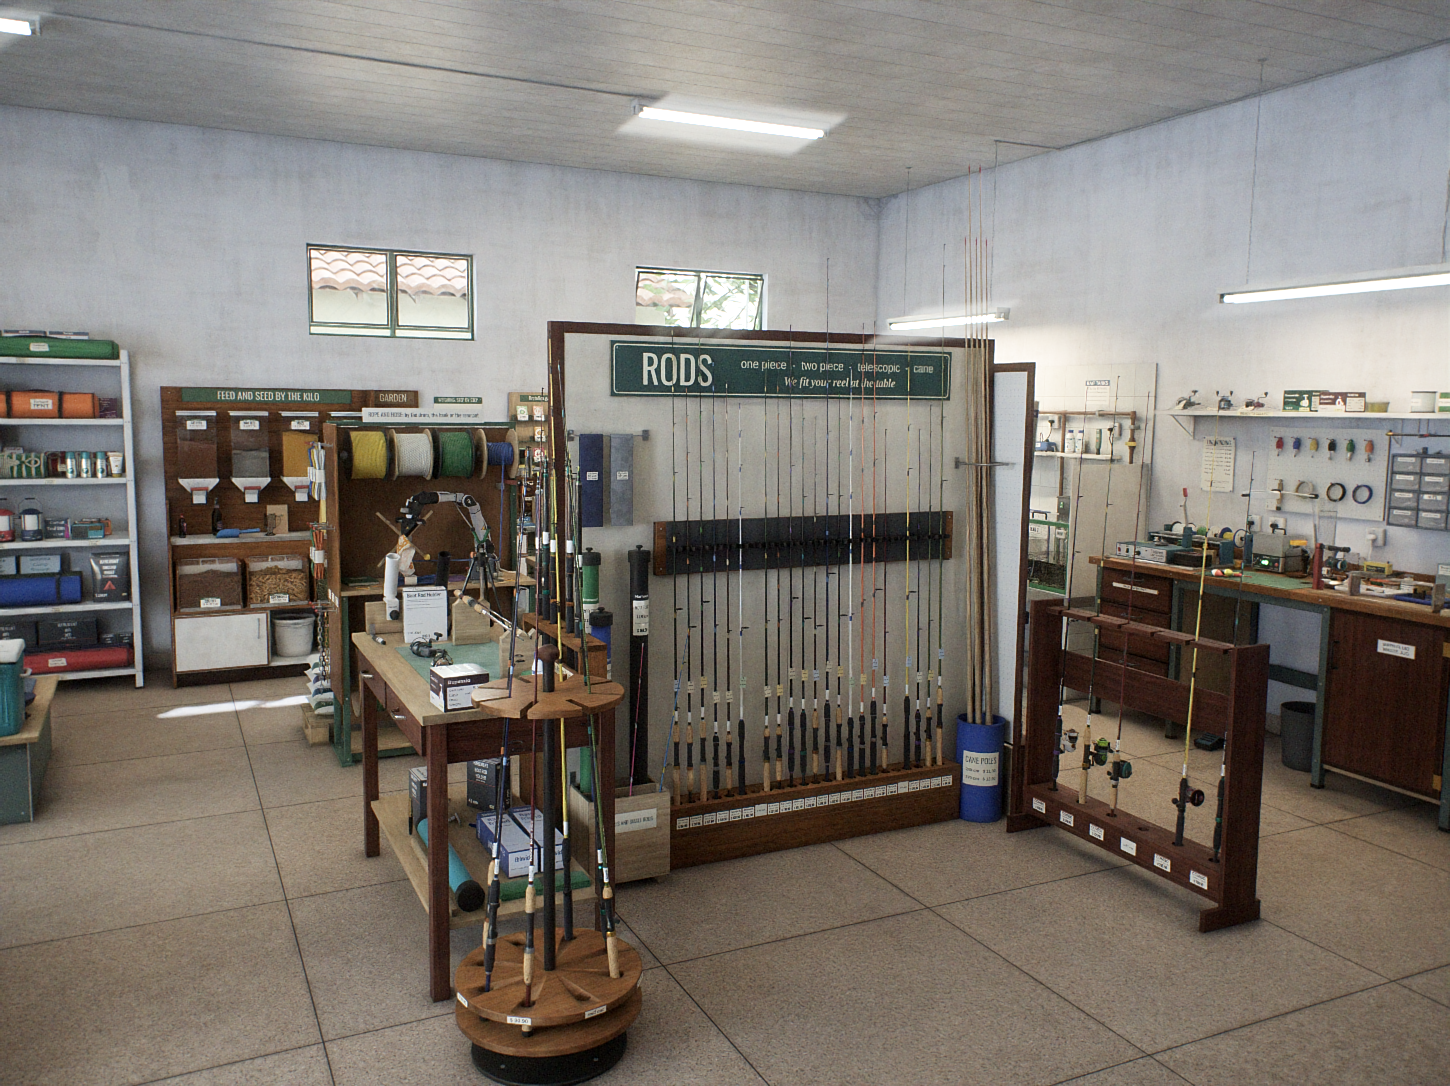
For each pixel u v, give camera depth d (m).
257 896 4.106
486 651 4.091
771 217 9.071
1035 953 3.739
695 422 4.355
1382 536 5.692
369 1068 3.064
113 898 4.088
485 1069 3.040
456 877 3.570
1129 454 7.080
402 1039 3.202
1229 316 6.468
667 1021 3.303
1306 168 6.016
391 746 5.668
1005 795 4.985
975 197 8.392
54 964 3.618
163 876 4.274
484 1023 3.039
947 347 4.820
